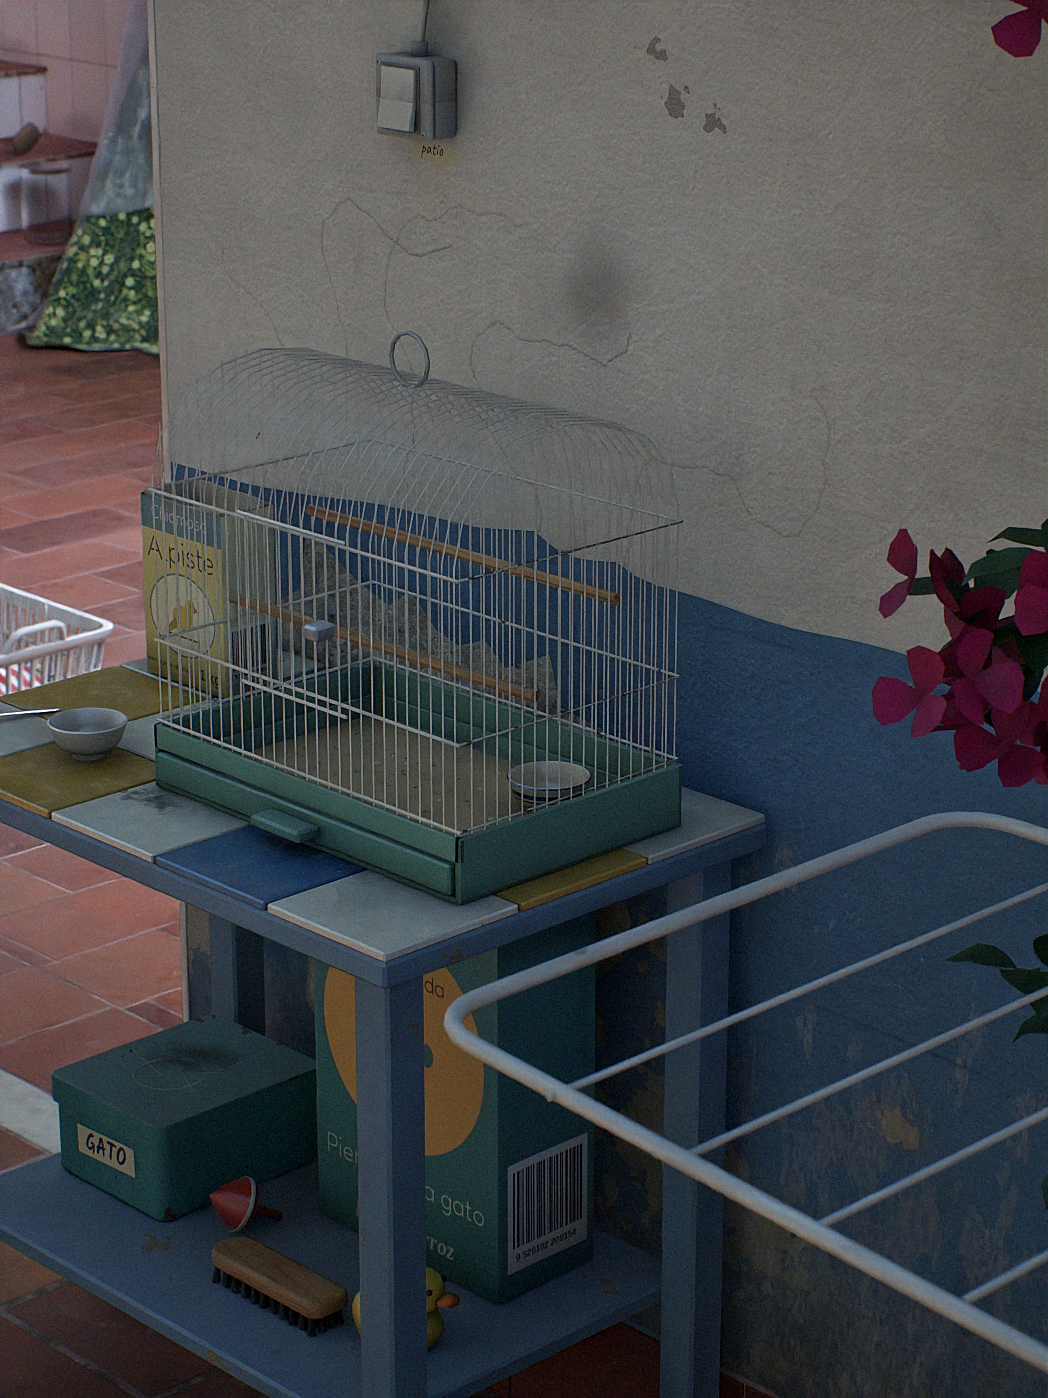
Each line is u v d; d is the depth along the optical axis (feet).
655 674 8.570
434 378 8.702
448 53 9.169
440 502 9.623
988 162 7.887
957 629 7.171
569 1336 9.103
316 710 8.495
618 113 8.744
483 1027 8.982
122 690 9.871
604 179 8.837
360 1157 8.308
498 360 9.303
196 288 10.237
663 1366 9.401
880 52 8.051
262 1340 9.044
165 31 10.062
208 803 8.921
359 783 8.979
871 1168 8.944
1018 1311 8.665
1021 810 8.269
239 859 8.544
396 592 9.406
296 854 8.578
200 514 8.958
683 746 9.108
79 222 24.781
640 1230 9.705
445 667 8.480
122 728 9.250
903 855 8.597
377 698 9.544
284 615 8.921
